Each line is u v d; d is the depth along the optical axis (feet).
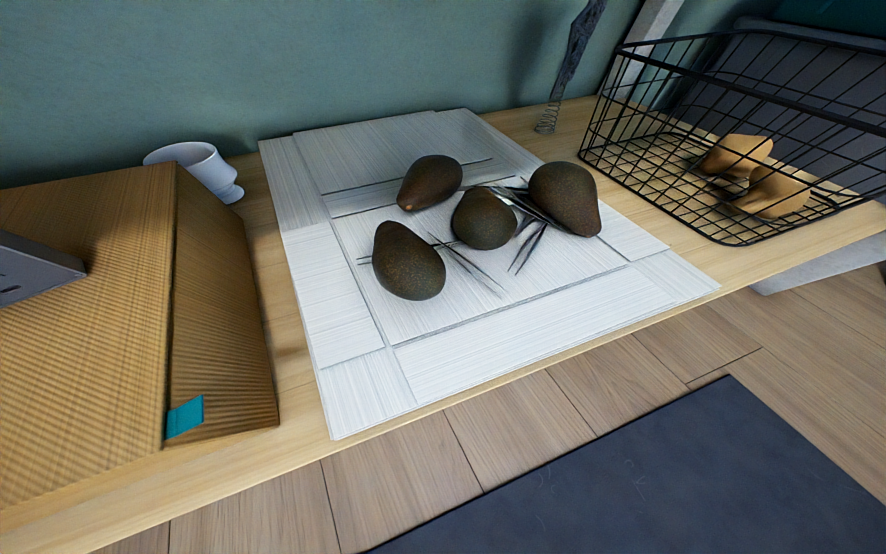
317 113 1.550
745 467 1.177
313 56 1.315
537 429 1.282
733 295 1.734
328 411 0.664
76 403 0.447
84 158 1.359
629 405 1.344
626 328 0.882
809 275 1.495
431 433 1.274
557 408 1.337
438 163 0.993
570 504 1.105
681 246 1.104
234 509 1.111
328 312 0.822
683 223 1.179
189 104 1.313
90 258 0.642
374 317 0.821
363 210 1.115
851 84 1.559
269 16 1.145
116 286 0.592
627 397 1.367
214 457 0.674
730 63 1.936
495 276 0.902
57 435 0.419
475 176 1.258
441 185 0.988
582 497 1.118
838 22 1.530
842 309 1.669
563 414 1.320
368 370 0.724
